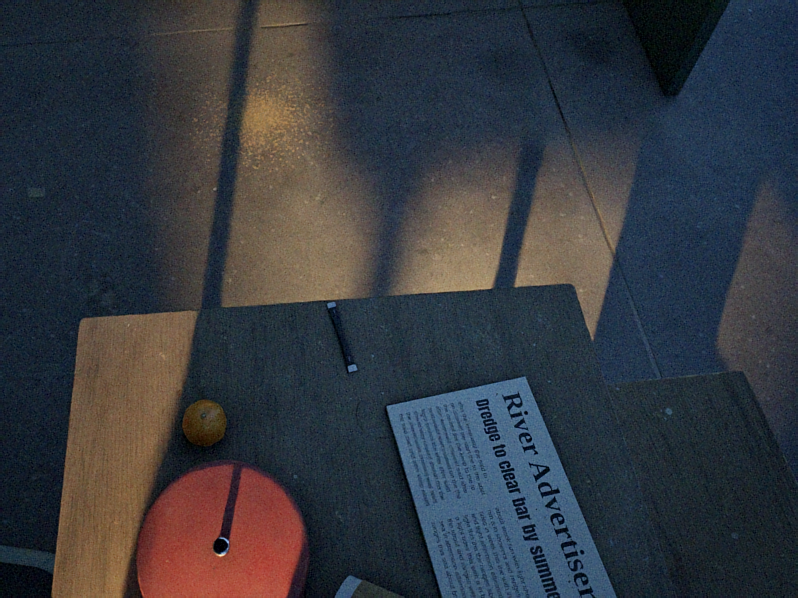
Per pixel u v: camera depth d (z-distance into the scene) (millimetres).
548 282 1989
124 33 2630
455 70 2452
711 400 1338
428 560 954
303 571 875
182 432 1064
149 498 1014
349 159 2259
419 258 2050
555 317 1140
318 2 2676
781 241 2028
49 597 1375
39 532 1686
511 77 2422
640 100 2341
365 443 1043
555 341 1117
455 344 1122
